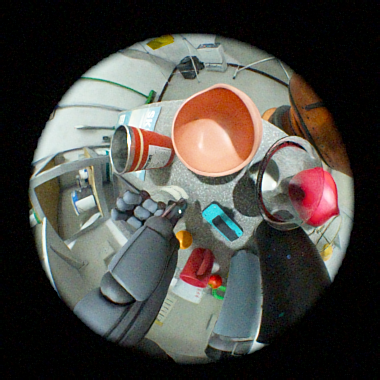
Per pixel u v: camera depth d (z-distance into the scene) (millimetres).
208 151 137
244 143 103
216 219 162
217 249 220
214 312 194
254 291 79
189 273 167
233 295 90
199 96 69
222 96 64
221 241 205
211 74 436
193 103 82
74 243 173
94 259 207
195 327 120
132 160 91
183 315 171
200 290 190
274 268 57
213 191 170
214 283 227
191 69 373
